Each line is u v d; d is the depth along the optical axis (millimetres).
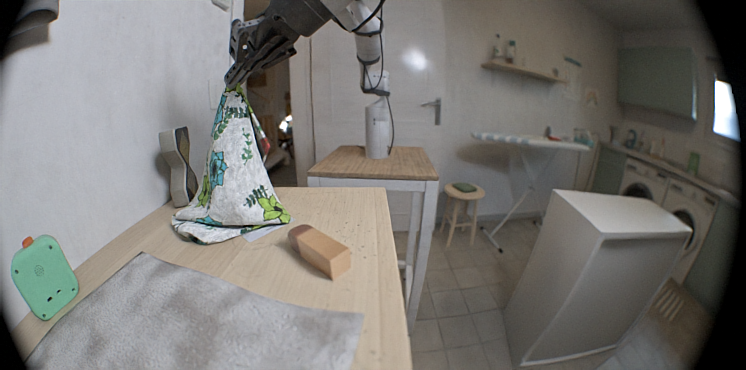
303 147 1693
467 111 1626
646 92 873
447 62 1502
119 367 59
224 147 256
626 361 320
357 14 470
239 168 260
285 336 130
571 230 528
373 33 524
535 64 1420
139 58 235
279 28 215
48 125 82
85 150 157
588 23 1138
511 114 1602
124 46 192
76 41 92
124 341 81
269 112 5861
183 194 327
